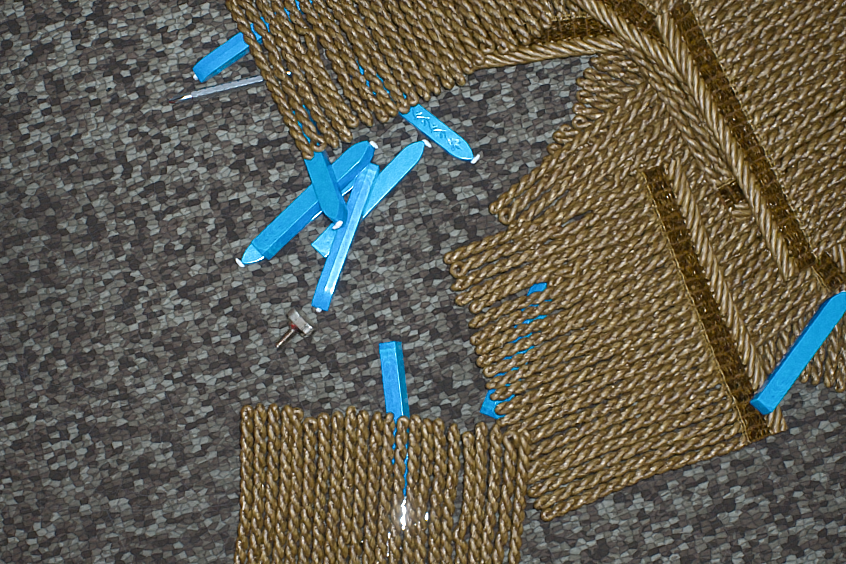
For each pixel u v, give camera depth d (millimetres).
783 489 1193
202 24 1221
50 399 1199
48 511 1192
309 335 1189
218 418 1198
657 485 1194
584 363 1161
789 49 1171
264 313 1204
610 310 1165
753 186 1165
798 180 1172
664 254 1171
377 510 1192
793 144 1168
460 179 1212
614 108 1189
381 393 1199
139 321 1203
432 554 1160
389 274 1206
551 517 1150
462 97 1217
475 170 1212
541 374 1160
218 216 1210
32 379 1200
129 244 1208
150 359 1201
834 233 1175
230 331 1203
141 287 1205
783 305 1178
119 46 1220
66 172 1212
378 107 1170
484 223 1209
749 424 1164
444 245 1208
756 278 1178
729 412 1162
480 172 1212
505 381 1158
